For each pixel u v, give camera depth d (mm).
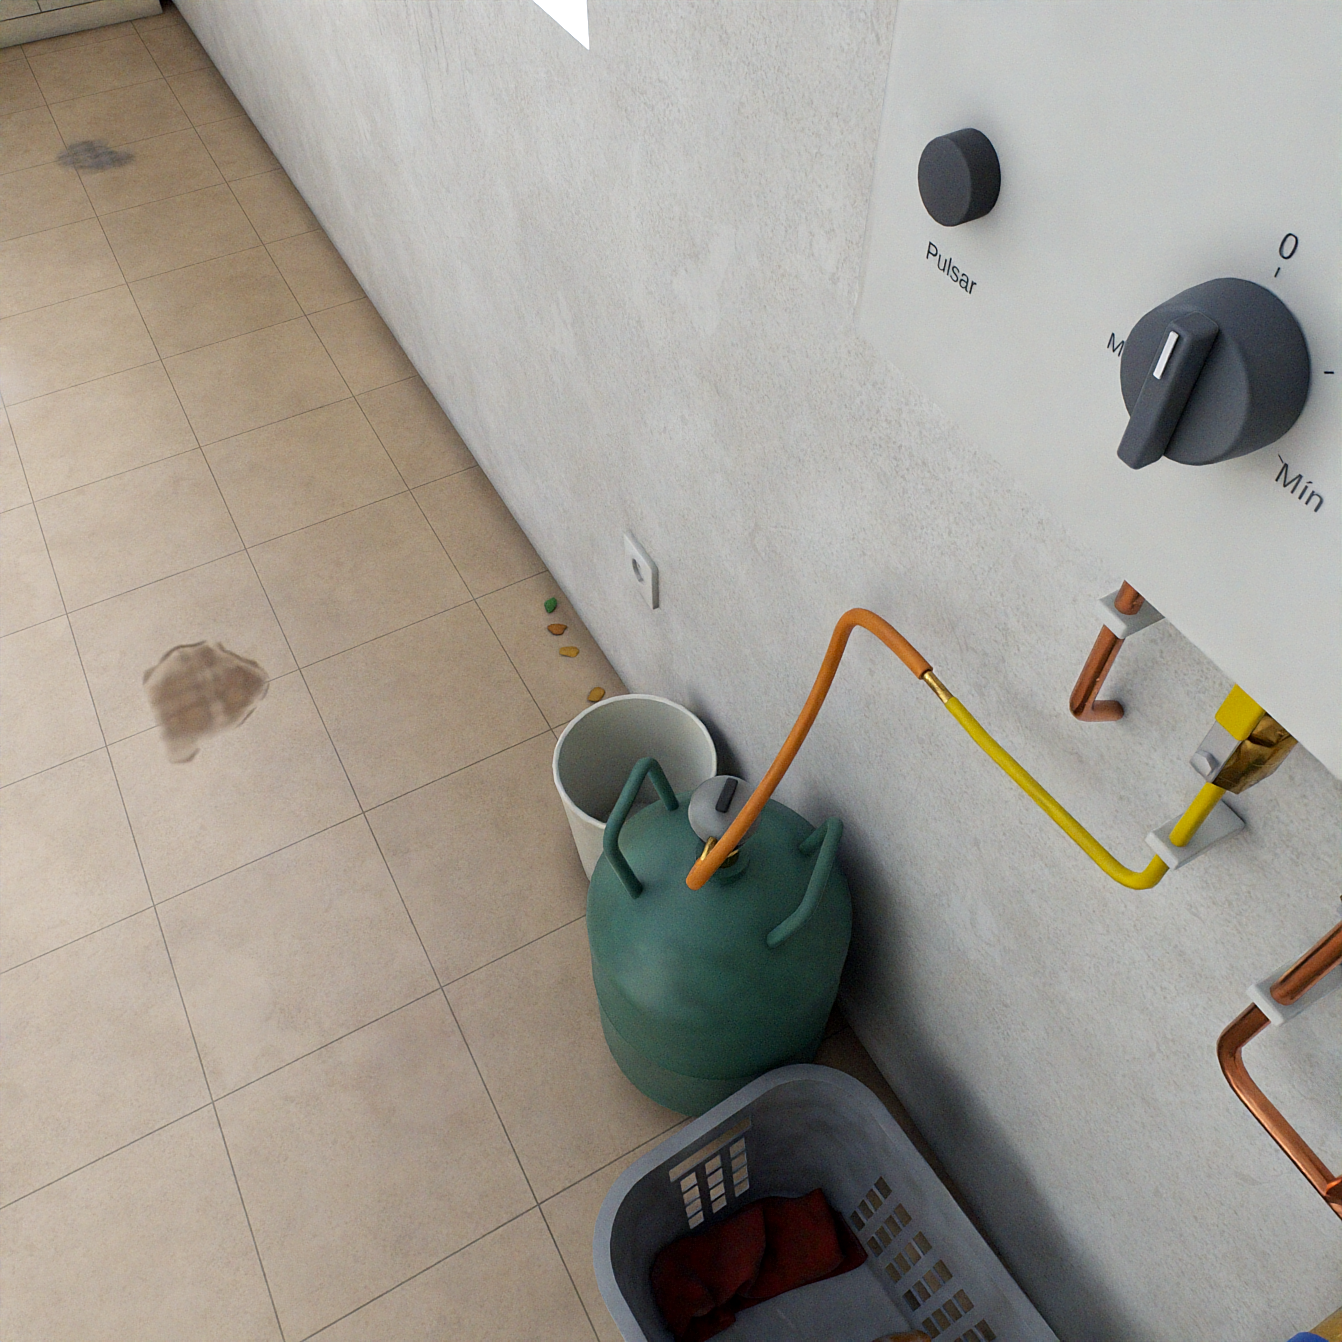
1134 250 325
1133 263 327
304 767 1845
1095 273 341
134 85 3265
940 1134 1428
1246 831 712
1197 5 278
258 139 3074
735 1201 1418
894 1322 1357
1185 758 736
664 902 1168
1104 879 875
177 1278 1394
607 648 1950
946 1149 1431
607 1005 1301
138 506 2215
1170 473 346
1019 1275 1377
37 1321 1366
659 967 1167
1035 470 402
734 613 1350
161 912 1691
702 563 1379
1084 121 323
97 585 2090
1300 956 685
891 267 430
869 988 1449
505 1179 1461
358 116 2030
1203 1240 957
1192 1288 1007
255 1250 1412
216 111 3170
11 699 1932
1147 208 315
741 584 1294
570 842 1758
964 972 1172
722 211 993
